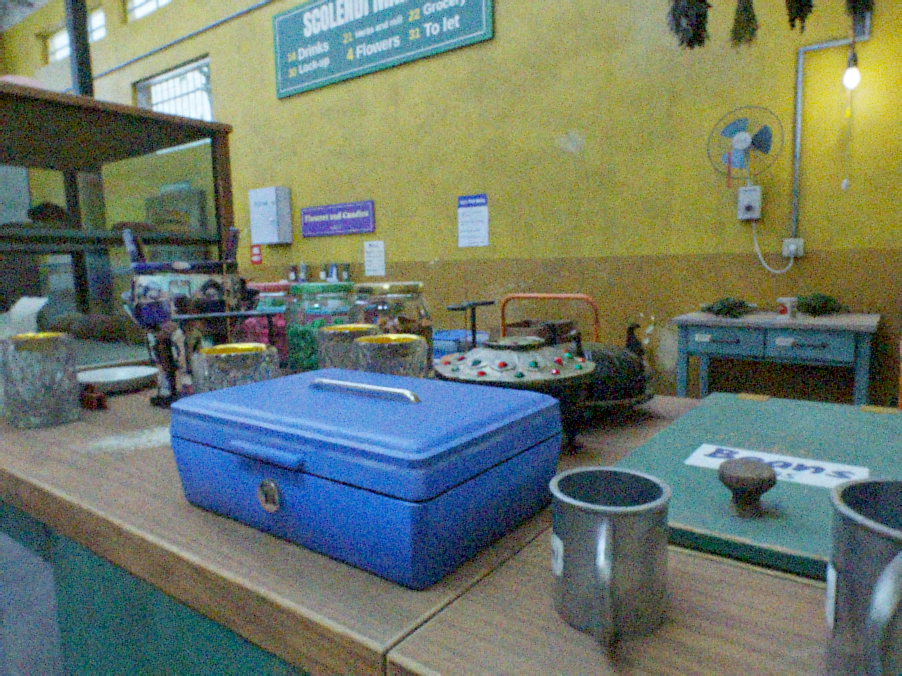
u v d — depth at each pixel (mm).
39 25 7649
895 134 2719
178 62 5945
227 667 368
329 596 327
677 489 429
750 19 2370
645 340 3496
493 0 3829
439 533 330
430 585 333
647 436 610
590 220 3613
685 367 2887
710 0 3103
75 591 497
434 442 331
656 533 283
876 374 2859
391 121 4434
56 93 910
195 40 5741
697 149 3217
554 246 3771
